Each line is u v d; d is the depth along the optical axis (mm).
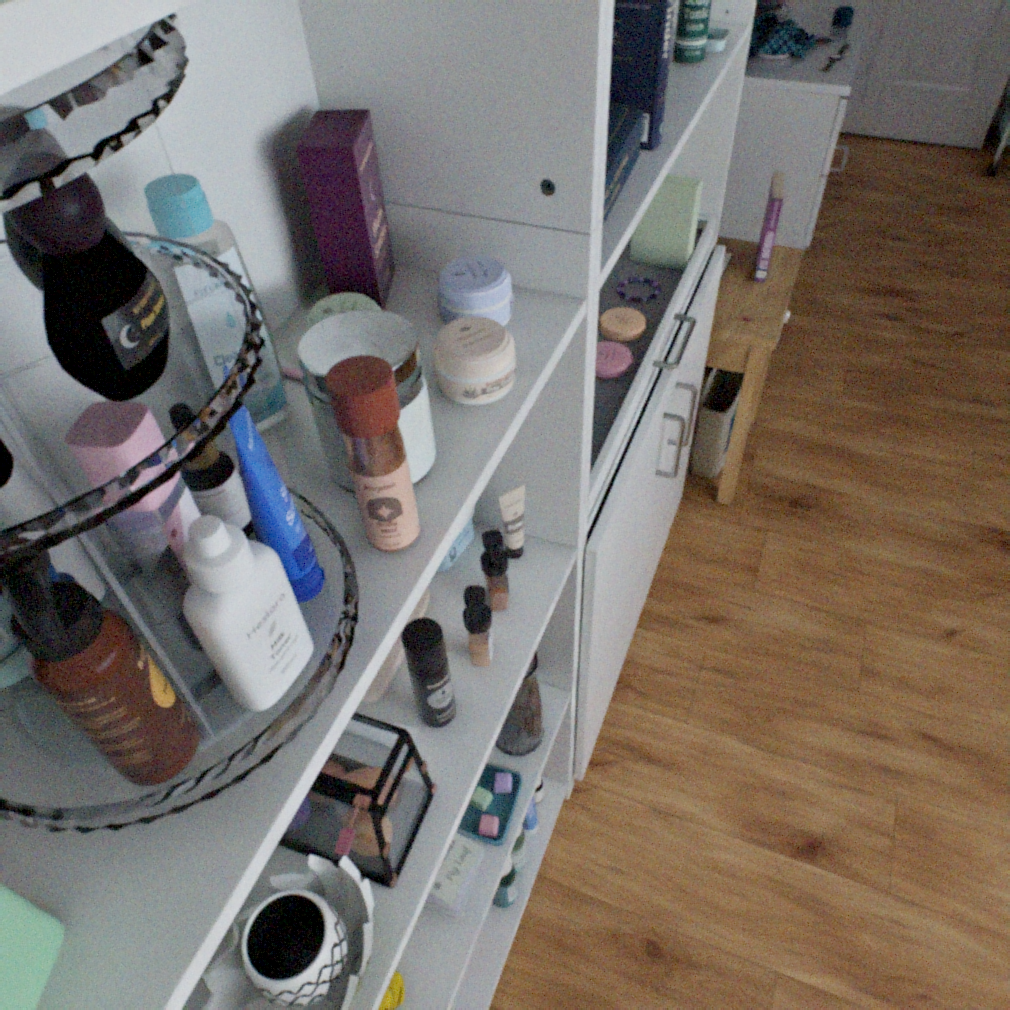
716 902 1404
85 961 365
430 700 780
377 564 518
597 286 737
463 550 985
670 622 1809
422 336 690
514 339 681
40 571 299
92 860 396
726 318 1715
